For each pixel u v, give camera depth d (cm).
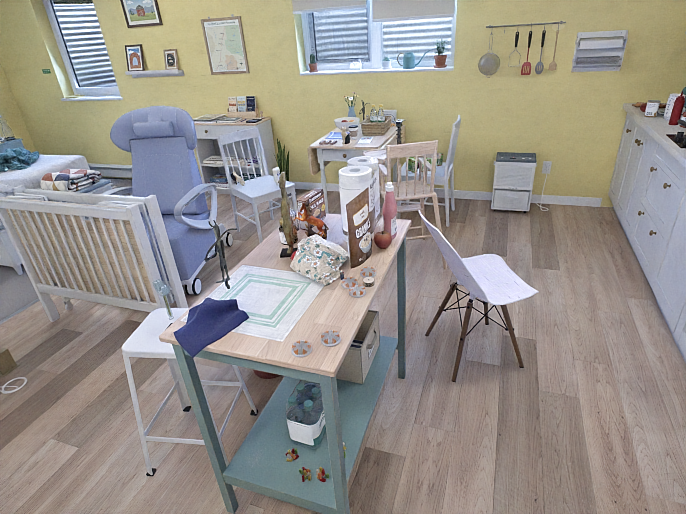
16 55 539.0
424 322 264.7
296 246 170.9
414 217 403.4
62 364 252.4
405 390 217.6
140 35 469.7
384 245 160.7
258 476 154.8
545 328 252.3
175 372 201.4
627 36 326.9
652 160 283.4
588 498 164.0
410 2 368.1
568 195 402.2
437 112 405.9
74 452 197.7
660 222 258.1
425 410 205.8
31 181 397.3
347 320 126.6
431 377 224.3
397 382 222.7
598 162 381.0
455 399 210.5
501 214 396.5
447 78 389.3
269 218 424.3
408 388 218.7
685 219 225.7
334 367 109.7
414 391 216.6
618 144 369.4
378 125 371.5
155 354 155.9
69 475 187.4
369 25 405.1
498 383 217.6
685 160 222.0
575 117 370.6
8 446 203.0
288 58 428.3
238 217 431.6
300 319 128.5
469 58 376.0
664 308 238.1
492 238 356.1
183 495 175.9
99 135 555.7
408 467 180.3
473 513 162.0
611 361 225.8
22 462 194.7
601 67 347.7
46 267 268.8
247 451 164.3
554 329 251.0
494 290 213.4
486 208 410.8
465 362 232.2
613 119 362.0
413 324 263.7
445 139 415.2
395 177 437.1
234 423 206.4
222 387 227.8
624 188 343.3
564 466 176.1
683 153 231.2
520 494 167.1
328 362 111.5
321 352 115.1
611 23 332.7
